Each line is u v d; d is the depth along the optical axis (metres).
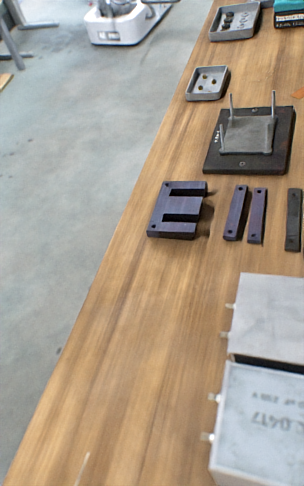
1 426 1.373
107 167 2.163
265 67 0.850
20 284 1.757
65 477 0.426
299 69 0.818
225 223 0.601
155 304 0.535
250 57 0.888
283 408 0.362
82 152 2.299
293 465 0.335
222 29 0.972
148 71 2.737
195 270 0.557
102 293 0.565
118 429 0.444
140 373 0.479
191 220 0.612
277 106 0.737
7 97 2.907
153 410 0.449
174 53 2.819
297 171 0.639
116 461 0.425
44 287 1.718
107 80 2.776
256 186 0.637
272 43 0.905
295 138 0.690
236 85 0.832
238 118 0.729
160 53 2.862
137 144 2.240
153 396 0.459
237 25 0.985
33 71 3.092
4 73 3.166
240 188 0.626
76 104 2.656
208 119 0.778
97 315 0.543
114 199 1.987
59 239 1.886
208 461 0.408
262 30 0.951
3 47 3.490
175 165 0.711
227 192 0.642
